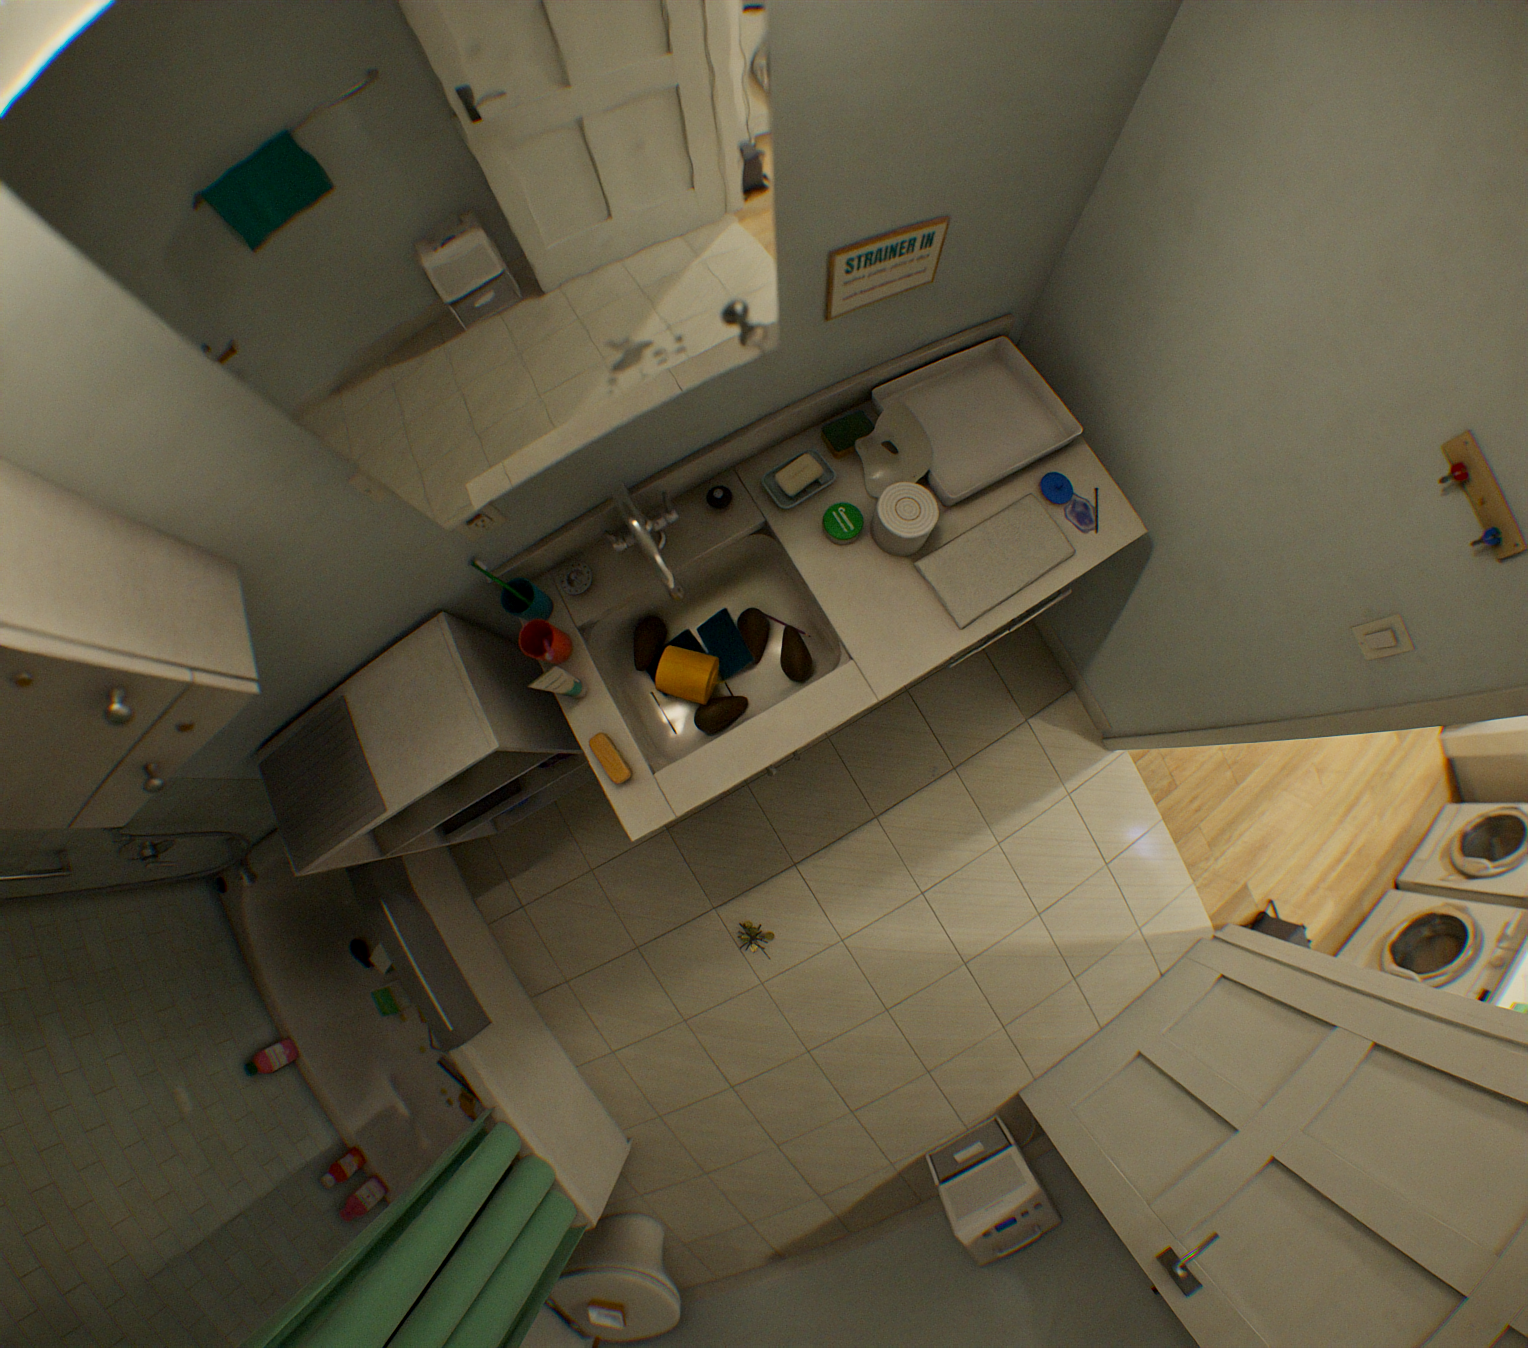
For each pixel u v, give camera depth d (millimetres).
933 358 1062
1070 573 1045
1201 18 347
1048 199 728
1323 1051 898
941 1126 1609
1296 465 709
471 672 945
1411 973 1183
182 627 410
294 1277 618
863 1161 1587
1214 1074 1120
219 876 1269
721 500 1049
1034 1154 1512
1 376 149
